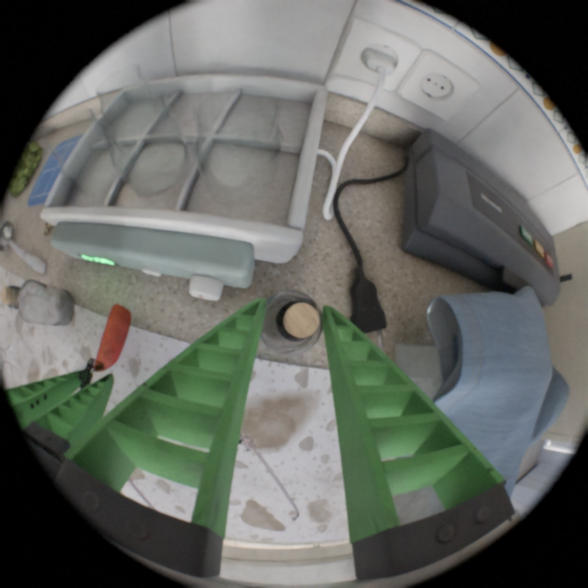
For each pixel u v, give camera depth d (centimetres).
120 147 15.4
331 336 9.9
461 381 10.9
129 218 12.7
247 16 9.8
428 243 21.9
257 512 16.4
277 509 16.8
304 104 19.9
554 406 15.6
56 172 16.3
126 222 13.0
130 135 15.8
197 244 14.3
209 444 5.3
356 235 22.8
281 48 14.9
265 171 17.6
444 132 22.0
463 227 18.9
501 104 12.8
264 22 11.0
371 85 18.7
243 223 14.1
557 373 20.1
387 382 7.9
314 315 10.5
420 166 21.0
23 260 14.0
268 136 18.3
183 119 17.1
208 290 15.8
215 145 17.2
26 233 14.4
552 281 21.8
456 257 22.6
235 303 19.7
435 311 15.8
